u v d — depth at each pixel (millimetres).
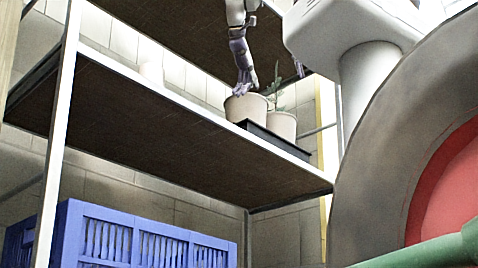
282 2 2626
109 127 1487
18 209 1547
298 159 1747
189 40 2021
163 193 2023
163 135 1533
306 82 2359
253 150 1630
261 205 2205
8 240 1318
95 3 1821
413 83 425
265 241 2318
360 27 1103
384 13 1086
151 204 1963
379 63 1128
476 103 386
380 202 421
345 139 1149
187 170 1813
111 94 1301
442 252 342
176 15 1875
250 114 1743
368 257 415
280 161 1715
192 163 1748
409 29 1136
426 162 407
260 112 1767
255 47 2057
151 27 1946
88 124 1471
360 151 454
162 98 1316
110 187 1829
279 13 1854
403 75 441
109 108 1374
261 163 1736
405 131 418
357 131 470
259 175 1849
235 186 1970
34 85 1232
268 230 2320
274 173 1826
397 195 415
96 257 1128
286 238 2226
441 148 406
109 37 1972
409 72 436
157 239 1276
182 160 1723
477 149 396
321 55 1207
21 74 1648
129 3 1817
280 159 1698
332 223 465
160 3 1814
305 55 1208
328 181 1890
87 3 1922
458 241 335
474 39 394
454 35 413
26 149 1608
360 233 424
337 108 2034
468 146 401
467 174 397
